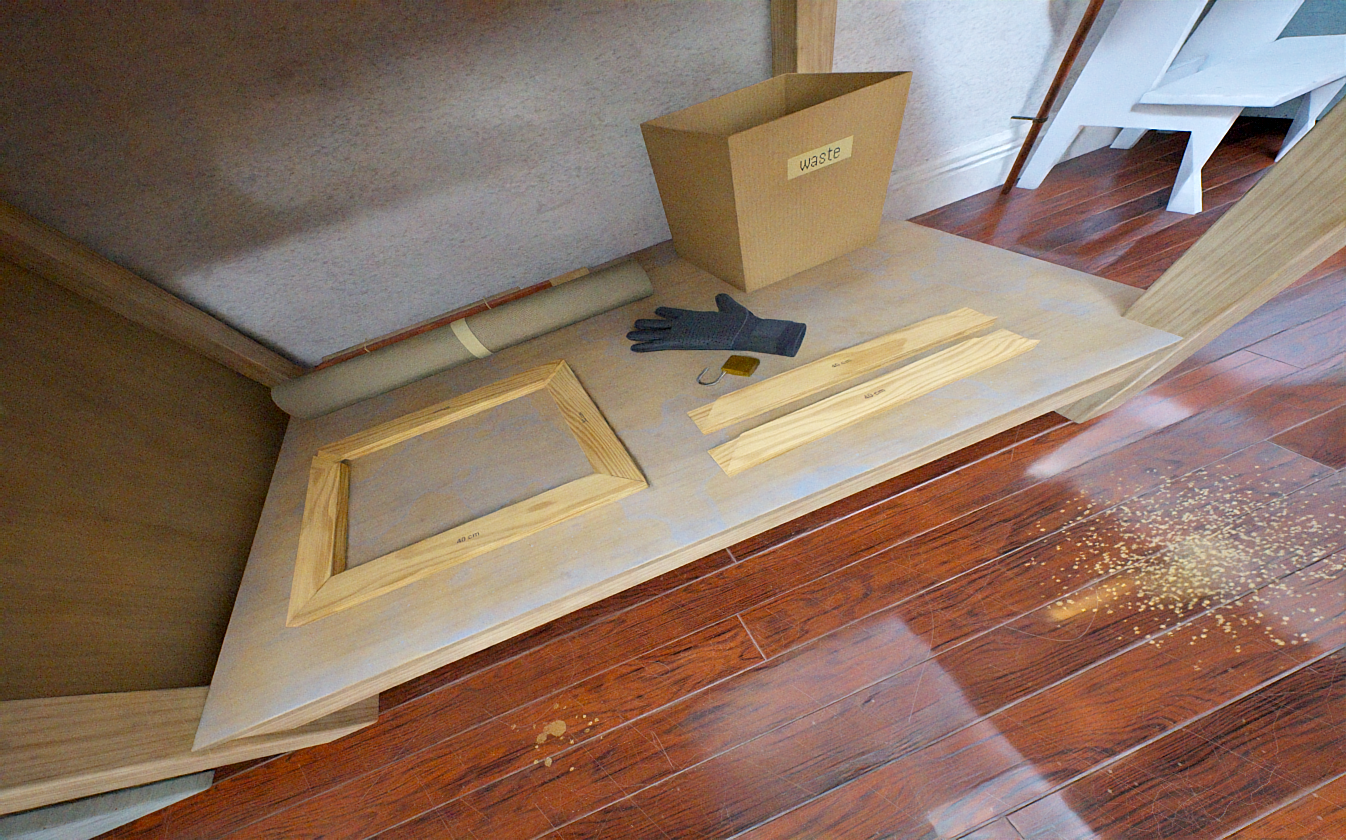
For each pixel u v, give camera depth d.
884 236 0.708
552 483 0.486
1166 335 0.446
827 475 0.417
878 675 0.453
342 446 0.598
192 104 0.528
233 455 0.621
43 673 0.345
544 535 0.439
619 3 0.593
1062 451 0.583
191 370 0.647
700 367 0.574
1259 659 0.399
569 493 0.451
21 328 0.481
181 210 0.604
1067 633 0.444
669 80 0.689
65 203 0.558
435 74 0.584
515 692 0.519
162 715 0.363
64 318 0.529
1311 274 0.702
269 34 0.505
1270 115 0.974
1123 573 0.470
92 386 0.509
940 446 0.455
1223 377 0.608
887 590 0.509
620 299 0.680
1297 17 0.876
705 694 0.475
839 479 0.411
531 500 0.455
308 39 0.519
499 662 0.548
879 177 0.598
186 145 0.554
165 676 0.409
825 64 0.667
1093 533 0.504
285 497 0.571
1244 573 0.447
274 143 0.583
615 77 0.660
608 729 0.472
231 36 0.496
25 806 0.310
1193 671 0.403
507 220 0.775
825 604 0.513
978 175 1.080
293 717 0.407
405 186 0.677
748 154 0.492
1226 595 0.437
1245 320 0.667
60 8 0.443
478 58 0.587
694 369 0.574
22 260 0.519
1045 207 1.013
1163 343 0.440
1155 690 0.400
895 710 0.430
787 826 0.390
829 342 0.553
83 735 0.319
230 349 0.694
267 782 0.509
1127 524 0.503
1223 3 0.870
